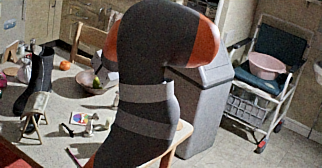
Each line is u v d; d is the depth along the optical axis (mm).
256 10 3483
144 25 801
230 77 2832
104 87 1400
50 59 1867
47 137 1682
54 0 3857
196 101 2715
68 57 4098
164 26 803
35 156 1557
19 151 1574
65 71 2236
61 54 4131
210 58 864
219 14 2896
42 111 1568
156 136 828
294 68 2947
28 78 2020
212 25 854
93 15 3773
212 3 3127
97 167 846
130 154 829
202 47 835
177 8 825
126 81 829
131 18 809
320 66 3108
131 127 826
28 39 3779
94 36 2587
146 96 816
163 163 2044
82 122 1823
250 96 3241
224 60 2812
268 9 3417
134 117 825
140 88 814
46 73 1878
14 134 1651
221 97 2872
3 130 1658
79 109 1923
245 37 3526
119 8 3574
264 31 3379
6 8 3352
